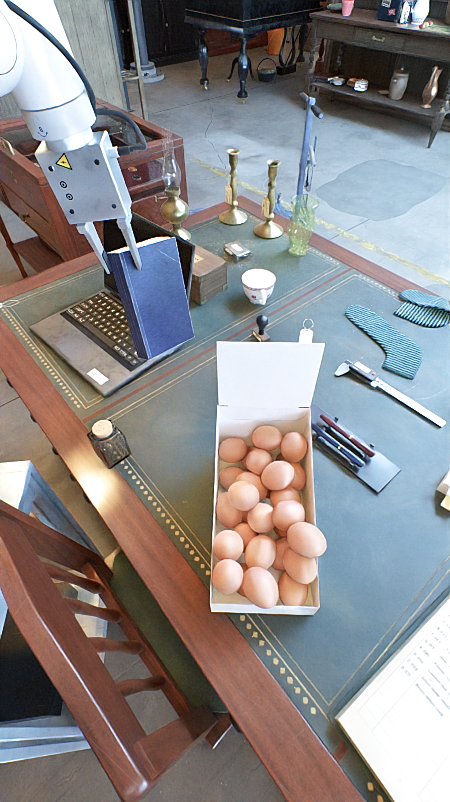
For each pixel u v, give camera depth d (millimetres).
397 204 3058
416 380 867
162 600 590
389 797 456
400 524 662
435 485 707
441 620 555
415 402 828
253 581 527
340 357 914
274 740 491
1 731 589
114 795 1017
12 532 537
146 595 880
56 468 1609
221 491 699
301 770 475
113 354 899
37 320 1002
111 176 487
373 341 947
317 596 551
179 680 790
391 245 2685
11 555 475
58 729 782
